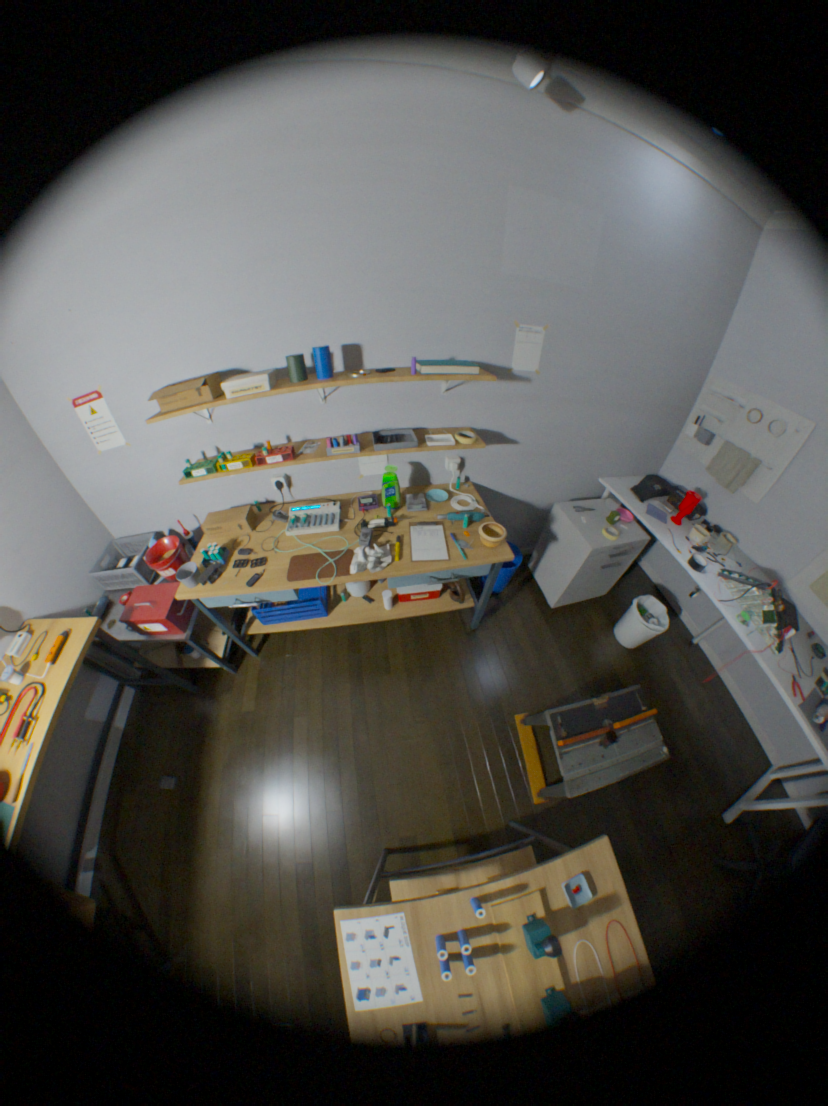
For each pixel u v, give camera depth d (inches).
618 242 27.48
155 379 32.74
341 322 34.69
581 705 40.50
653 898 20.95
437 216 25.46
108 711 39.46
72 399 28.99
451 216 25.57
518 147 18.31
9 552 24.79
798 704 20.29
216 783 38.21
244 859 29.11
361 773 43.00
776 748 30.86
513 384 46.00
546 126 15.75
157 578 49.63
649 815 32.02
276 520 51.07
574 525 54.82
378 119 15.22
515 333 39.18
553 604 65.23
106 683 41.31
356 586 60.34
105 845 23.48
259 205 20.64
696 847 24.96
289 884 27.27
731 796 29.38
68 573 37.25
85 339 24.12
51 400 27.35
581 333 39.52
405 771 43.51
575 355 42.59
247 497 53.35
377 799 39.61
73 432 32.69
